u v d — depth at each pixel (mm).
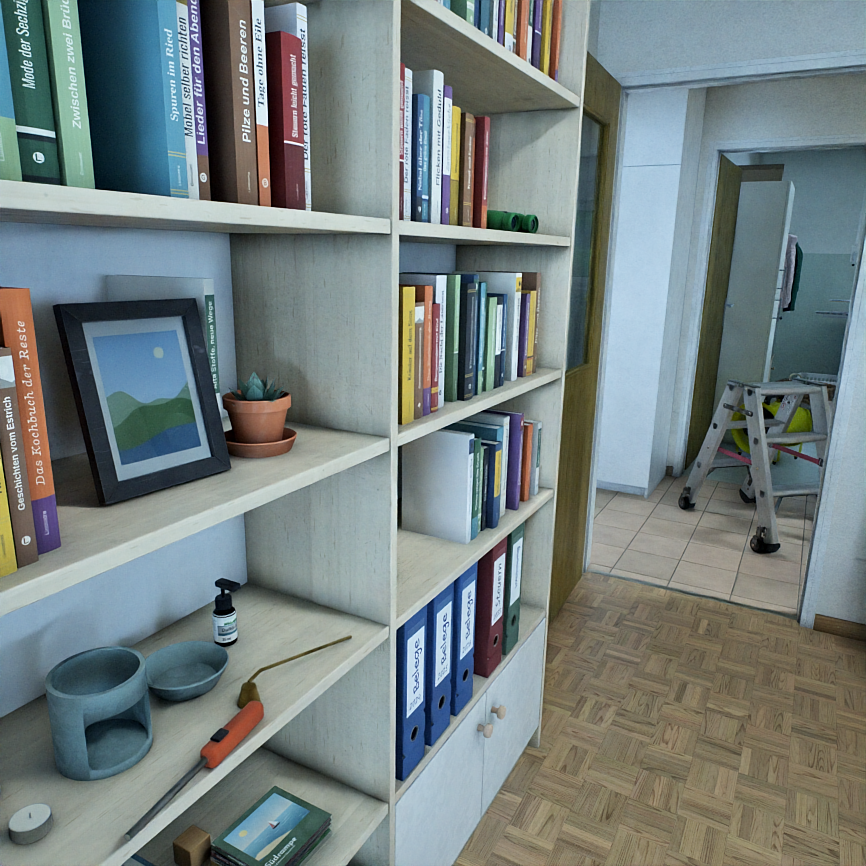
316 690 957
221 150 745
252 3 729
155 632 1081
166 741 841
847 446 2486
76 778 776
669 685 2296
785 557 3313
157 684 942
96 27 670
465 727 1466
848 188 6821
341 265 1012
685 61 2471
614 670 2373
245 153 746
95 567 620
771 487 3329
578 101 1551
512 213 1454
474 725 1512
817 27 2271
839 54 2254
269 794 1161
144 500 756
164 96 649
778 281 5090
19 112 545
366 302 1005
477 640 1552
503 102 1529
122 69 665
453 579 1311
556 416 1745
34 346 588
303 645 1053
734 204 4764
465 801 1528
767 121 3856
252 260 1089
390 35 901
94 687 849
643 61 2535
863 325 2380
